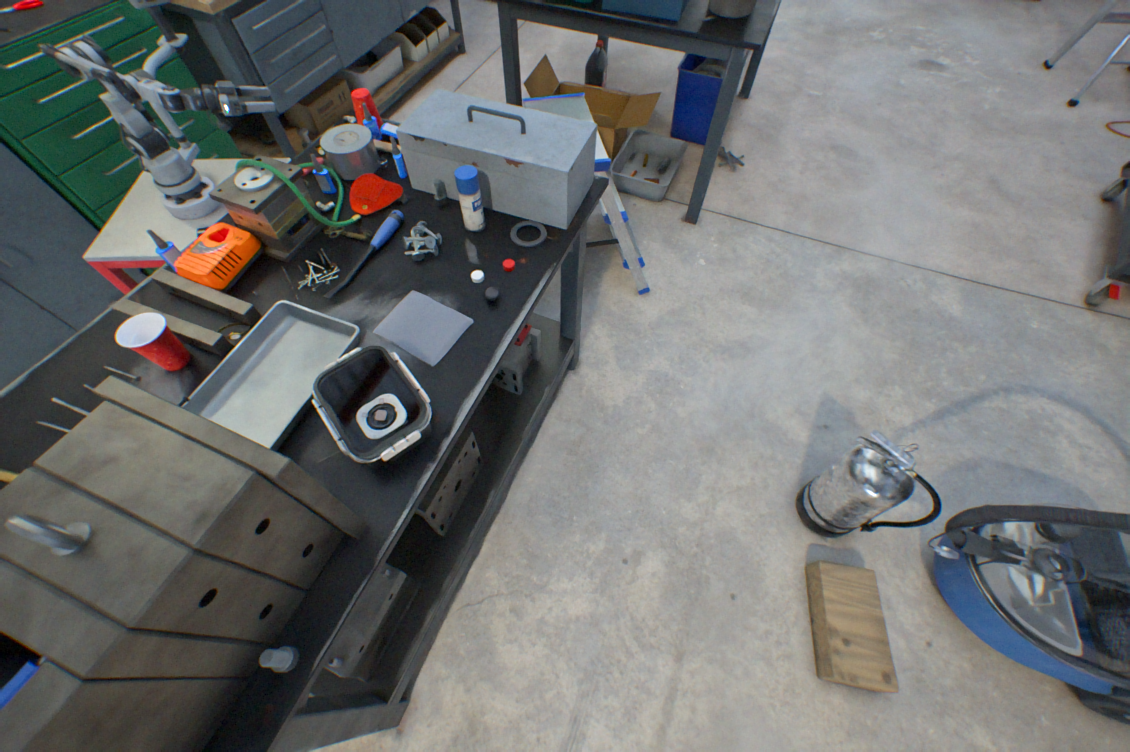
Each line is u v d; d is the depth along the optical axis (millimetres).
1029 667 1398
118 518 558
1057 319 2172
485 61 3446
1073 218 2518
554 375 1770
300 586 760
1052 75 3243
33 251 1842
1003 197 2614
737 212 2567
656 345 2106
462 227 1244
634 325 2165
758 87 3237
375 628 1253
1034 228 2484
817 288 2278
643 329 2153
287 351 1037
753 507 1725
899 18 3728
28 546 544
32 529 494
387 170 1374
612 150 2678
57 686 476
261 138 2662
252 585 650
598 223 2525
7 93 1627
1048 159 2779
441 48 3265
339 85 2729
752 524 1693
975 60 3373
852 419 1910
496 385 1740
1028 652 1334
